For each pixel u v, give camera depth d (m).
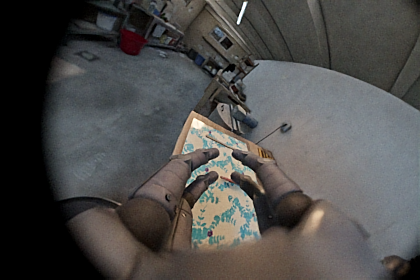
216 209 0.135
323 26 0.536
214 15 2.019
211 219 0.111
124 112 0.389
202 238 0.074
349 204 0.226
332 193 0.316
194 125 0.247
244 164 0.114
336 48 0.654
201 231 0.083
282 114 0.850
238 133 0.651
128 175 0.263
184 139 0.191
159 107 0.804
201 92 2.005
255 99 1.326
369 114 0.316
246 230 0.135
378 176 0.182
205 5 1.588
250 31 1.737
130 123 0.422
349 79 0.481
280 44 1.425
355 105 0.404
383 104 0.249
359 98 0.390
